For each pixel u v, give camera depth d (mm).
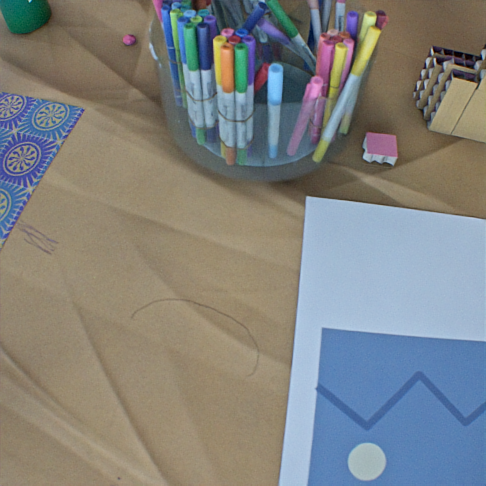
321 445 438
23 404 453
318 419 450
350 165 590
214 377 471
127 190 572
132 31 714
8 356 476
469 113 571
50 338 487
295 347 484
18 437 437
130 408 455
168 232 546
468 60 532
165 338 490
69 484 417
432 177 584
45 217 556
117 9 744
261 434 445
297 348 484
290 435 443
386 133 615
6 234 544
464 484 414
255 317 501
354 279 519
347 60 463
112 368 474
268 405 459
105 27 721
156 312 503
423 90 621
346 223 550
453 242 540
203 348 485
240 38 413
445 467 423
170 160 593
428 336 488
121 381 468
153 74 665
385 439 439
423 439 438
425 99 618
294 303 508
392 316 499
